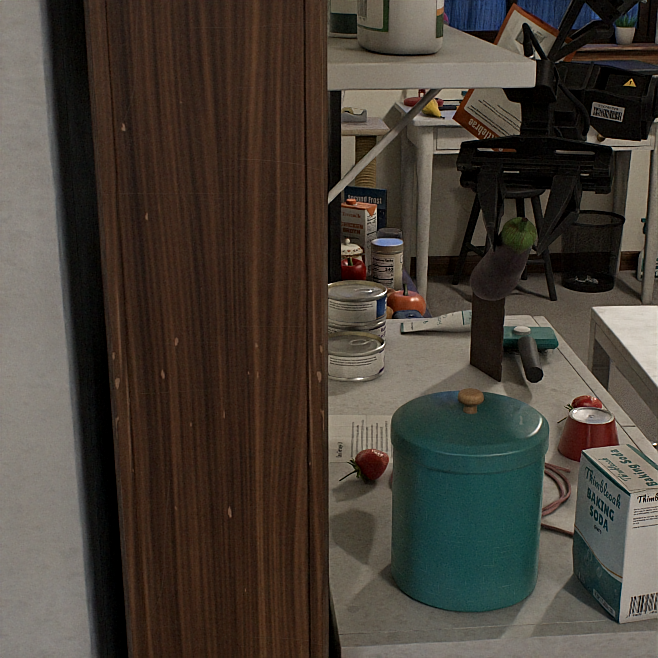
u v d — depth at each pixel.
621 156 4.767
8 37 0.745
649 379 1.507
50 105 0.762
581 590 0.977
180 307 0.759
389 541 1.057
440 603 0.947
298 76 0.717
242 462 0.798
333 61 0.817
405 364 1.490
